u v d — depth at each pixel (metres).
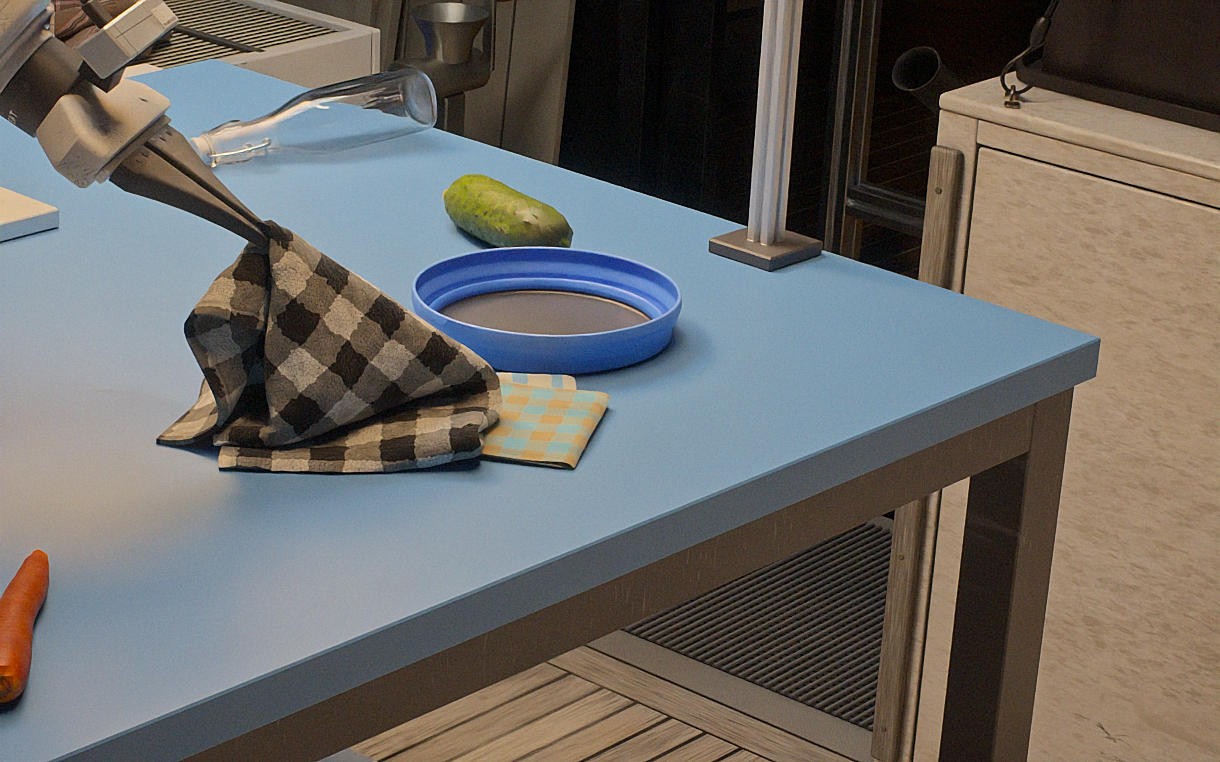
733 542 1.832
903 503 1.961
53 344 1.969
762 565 1.864
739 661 3.440
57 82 1.753
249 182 2.305
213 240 2.176
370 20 4.106
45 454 1.799
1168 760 2.914
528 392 1.900
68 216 2.213
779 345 2.020
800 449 1.852
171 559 1.669
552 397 1.894
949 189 2.866
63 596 1.620
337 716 1.612
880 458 1.904
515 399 1.890
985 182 2.854
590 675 3.401
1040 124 2.786
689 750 3.245
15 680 1.490
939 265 2.901
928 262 2.909
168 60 3.282
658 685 3.384
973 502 2.106
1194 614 2.841
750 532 1.842
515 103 4.038
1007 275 2.869
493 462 1.814
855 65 4.375
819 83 5.744
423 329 1.823
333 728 1.613
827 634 3.517
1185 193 2.707
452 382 1.848
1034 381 2.012
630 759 3.221
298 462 1.787
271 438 1.798
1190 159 2.690
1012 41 5.497
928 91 2.919
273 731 1.578
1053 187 2.803
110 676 1.536
